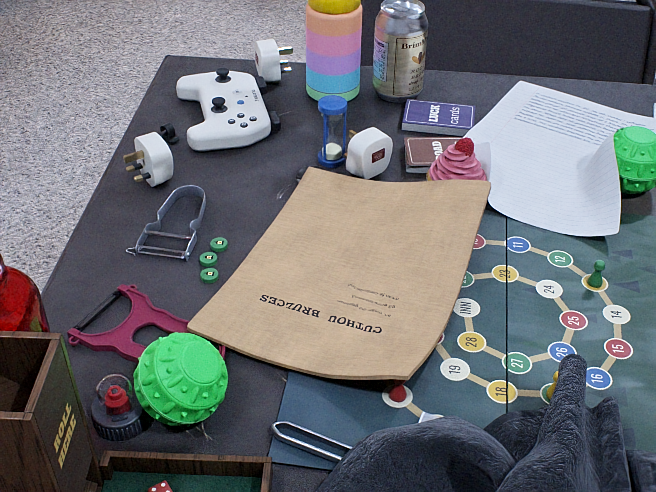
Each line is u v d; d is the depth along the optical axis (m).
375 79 1.100
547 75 1.267
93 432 0.702
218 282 0.844
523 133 1.055
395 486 0.641
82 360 0.763
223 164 0.999
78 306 0.815
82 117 2.413
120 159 1.005
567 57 1.257
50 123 2.388
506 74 1.276
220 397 0.687
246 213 0.928
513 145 1.034
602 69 1.253
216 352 0.693
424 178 0.981
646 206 0.946
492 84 1.149
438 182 0.902
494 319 0.804
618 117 1.087
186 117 1.077
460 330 0.793
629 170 0.920
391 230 0.879
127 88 2.539
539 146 1.033
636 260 0.871
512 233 0.902
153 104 1.100
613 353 0.772
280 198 0.949
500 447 0.628
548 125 1.070
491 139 1.039
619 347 0.778
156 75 1.165
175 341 0.681
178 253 0.876
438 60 1.286
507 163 1.004
